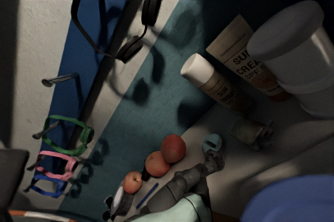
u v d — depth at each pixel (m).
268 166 0.191
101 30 0.254
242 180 0.211
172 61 0.311
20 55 0.300
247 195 0.173
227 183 0.229
